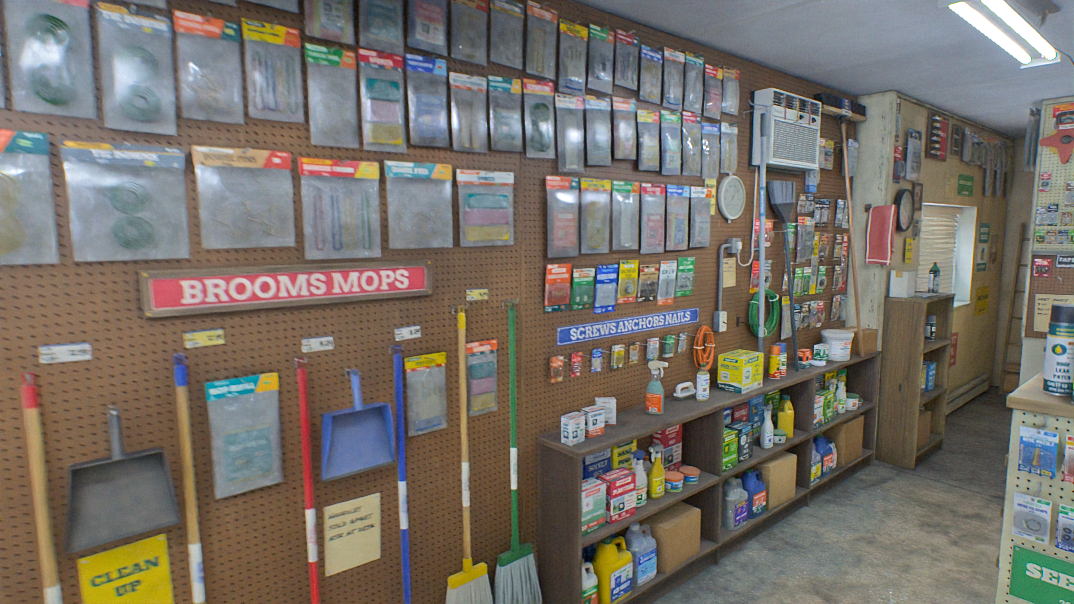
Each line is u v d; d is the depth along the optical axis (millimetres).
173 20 1609
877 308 4398
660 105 2950
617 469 2723
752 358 3301
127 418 1620
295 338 1893
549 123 2497
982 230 6002
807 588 2953
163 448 1681
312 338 1926
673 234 3047
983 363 6474
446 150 2189
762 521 3434
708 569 3126
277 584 1923
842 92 4267
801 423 3817
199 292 1695
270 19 1765
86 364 1551
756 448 3515
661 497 2874
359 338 2033
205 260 1709
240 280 1762
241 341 1790
